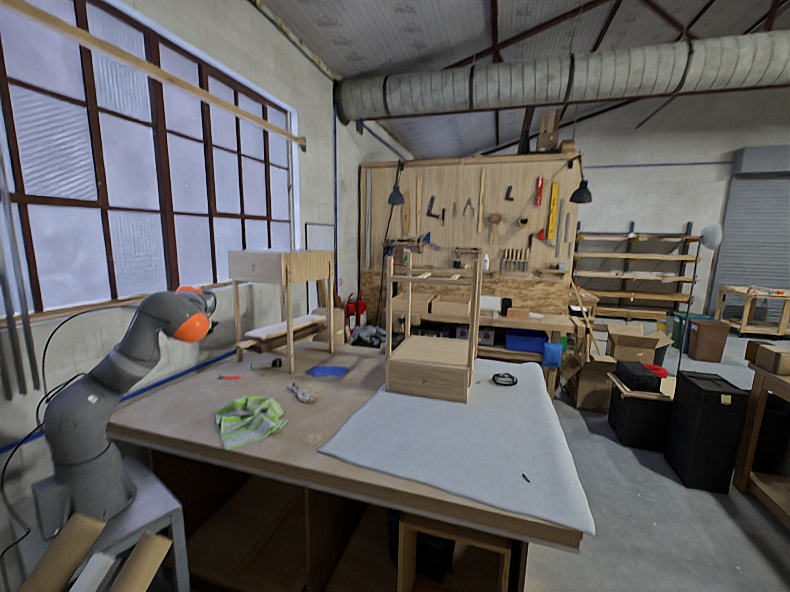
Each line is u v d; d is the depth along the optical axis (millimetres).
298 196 3173
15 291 1419
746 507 2284
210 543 1831
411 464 1248
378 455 1295
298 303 3282
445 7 3116
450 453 1317
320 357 2324
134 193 1850
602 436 3076
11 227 1266
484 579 1667
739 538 2044
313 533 1459
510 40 3746
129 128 1803
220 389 1823
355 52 3388
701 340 5012
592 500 2320
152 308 1171
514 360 4185
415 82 3440
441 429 1479
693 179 7205
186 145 2130
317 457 1283
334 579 1653
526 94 3235
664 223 7470
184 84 1930
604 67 2976
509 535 1044
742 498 2364
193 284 2249
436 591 1588
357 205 4460
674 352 5429
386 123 5233
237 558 1750
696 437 2386
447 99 3425
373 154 4876
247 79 2450
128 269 1847
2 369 1279
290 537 1837
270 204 2884
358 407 1660
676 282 7578
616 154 7522
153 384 1891
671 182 7320
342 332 2982
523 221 3894
